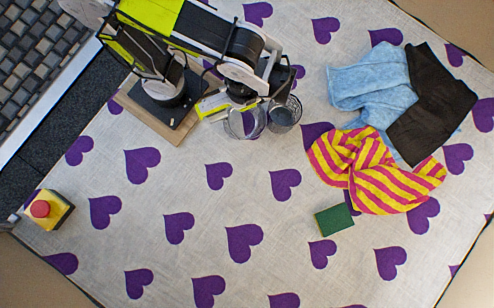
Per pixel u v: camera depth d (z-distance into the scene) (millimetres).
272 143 941
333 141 916
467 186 936
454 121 948
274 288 892
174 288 887
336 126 950
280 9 991
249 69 553
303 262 902
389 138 914
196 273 893
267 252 903
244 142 939
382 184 888
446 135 941
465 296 824
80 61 1873
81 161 924
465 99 960
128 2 508
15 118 4985
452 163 944
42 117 1829
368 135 928
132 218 907
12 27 5141
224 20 551
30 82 5034
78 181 917
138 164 926
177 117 914
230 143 938
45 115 1833
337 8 995
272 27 984
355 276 900
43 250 892
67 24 5168
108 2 502
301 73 968
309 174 932
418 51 971
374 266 904
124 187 917
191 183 922
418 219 922
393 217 922
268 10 990
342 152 914
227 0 992
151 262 894
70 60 2017
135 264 892
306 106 956
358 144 916
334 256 905
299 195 924
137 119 942
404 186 910
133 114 929
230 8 989
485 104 967
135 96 919
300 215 917
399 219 921
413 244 913
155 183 920
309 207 920
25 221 901
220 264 897
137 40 663
